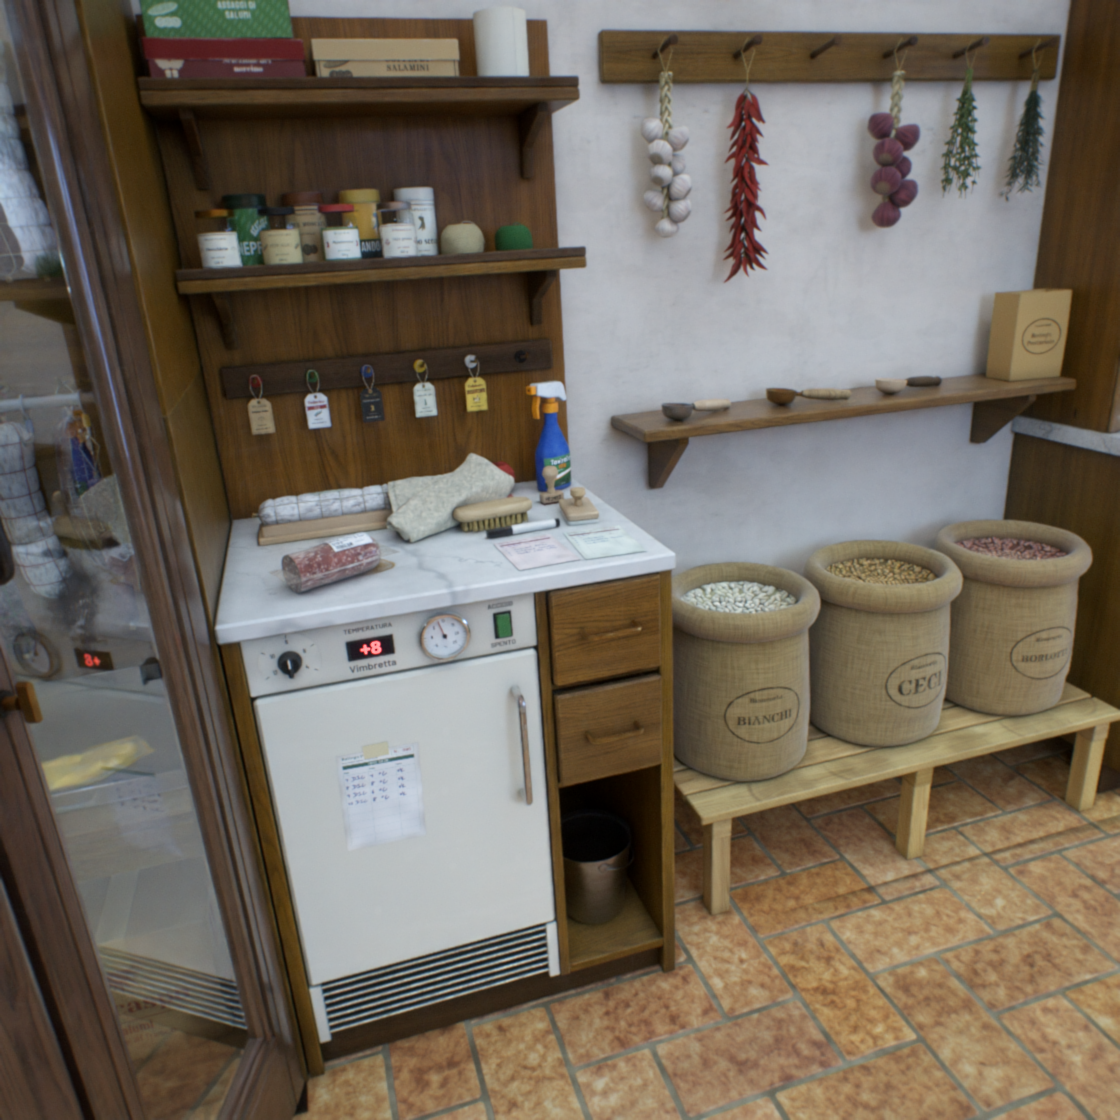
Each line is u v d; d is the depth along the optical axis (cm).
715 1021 162.1
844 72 181.2
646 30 167.3
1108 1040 153.7
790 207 189.6
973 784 225.6
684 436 177.4
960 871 195.7
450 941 154.7
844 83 184.4
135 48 140.0
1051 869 194.7
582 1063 155.2
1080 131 196.0
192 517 120.7
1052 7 193.0
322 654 130.9
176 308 139.9
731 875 198.5
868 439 214.7
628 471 198.1
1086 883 190.1
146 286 112.1
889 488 221.3
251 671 128.4
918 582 199.1
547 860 155.4
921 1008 162.1
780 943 178.8
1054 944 174.6
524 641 140.4
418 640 134.8
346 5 153.2
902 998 164.4
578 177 174.3
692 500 205.4
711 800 181.3
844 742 199.0
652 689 148.5
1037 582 191.2
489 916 155.5
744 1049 156.0
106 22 113.5
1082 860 196.9
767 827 213.8
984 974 168.6
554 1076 153.0
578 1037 160.2
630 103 172.7
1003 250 209.1
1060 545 207.2
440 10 157.8
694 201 182.8
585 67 168.2
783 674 178.0
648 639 145.0
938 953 174.3
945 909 185.1
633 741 150.7
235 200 149.3
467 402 175.5
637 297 185.8
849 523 221.0
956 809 216.4
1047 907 184.3
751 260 181.5
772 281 193.8
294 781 135.7
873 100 187.5
